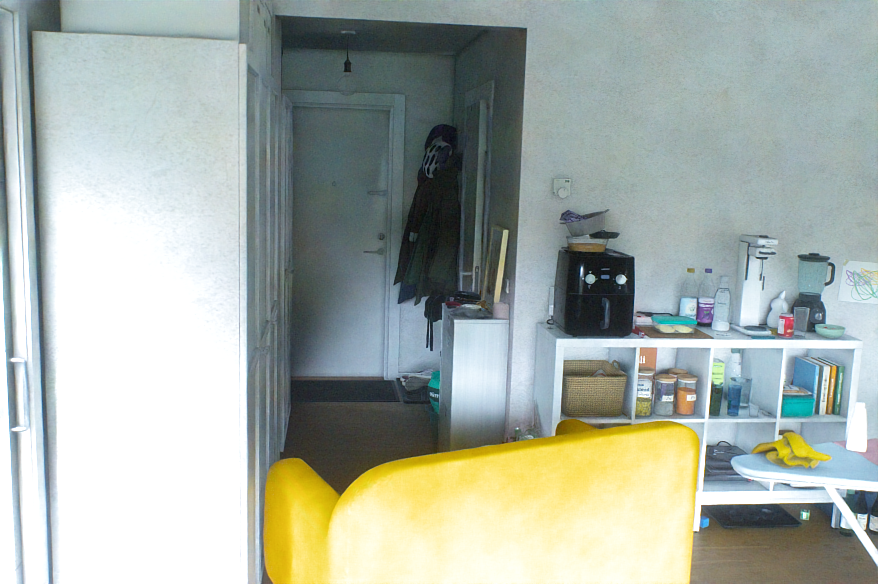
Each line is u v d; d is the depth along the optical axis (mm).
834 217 4370
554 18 4050
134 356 2562
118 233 2501
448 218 5993
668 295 4331
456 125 6333
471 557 2653
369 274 6678
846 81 4266
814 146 4299
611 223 4238
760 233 4337
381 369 6807
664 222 4269
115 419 2584
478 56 5404
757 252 4037
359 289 6687
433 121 6479
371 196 6586
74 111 2435
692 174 4248
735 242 4329
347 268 6651
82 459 2591
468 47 5813
